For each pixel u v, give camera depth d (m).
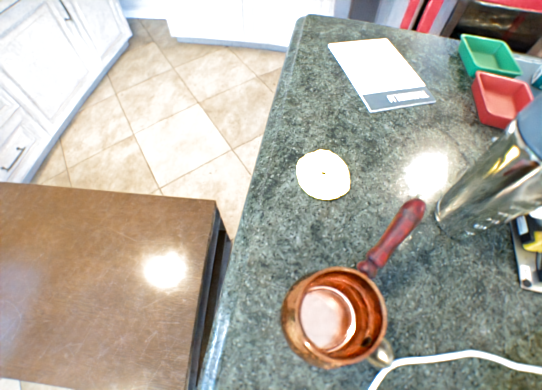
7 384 0.970
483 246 0.360
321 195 0.390
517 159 0.227
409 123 0.472
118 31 1.845
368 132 0.459
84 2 1.486
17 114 1.244
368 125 0.467
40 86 1.337
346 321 0.315
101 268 0.791
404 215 0.284
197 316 0.758
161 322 0.722
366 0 1.782
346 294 0.325
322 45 0.582
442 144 0.450
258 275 0.343
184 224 0.868
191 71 1.907
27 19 1.196
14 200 0.901
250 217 0.393
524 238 0.345
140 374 0.654
